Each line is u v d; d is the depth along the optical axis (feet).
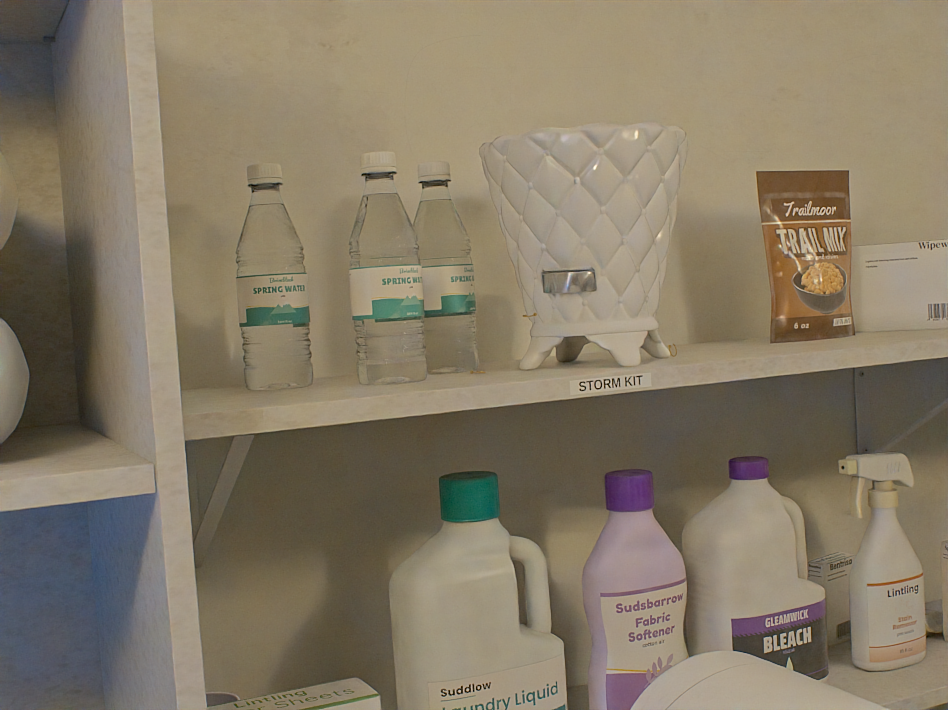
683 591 3.905
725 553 3.989
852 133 4.926
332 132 3.941
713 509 4.133
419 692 3.523
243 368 3.824
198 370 3.761
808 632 4.096
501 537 3.625
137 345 2.492
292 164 3.883
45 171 3.511
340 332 3.965
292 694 3.446
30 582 3.512
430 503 4.118
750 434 4.717
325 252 3.937
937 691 4.071
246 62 3.810
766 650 4.017
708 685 1.999
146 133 2.379
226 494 3.283
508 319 4.238
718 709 1.922
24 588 3.505
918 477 5.123
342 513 3.979
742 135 4.676
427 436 4.109
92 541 3.528
